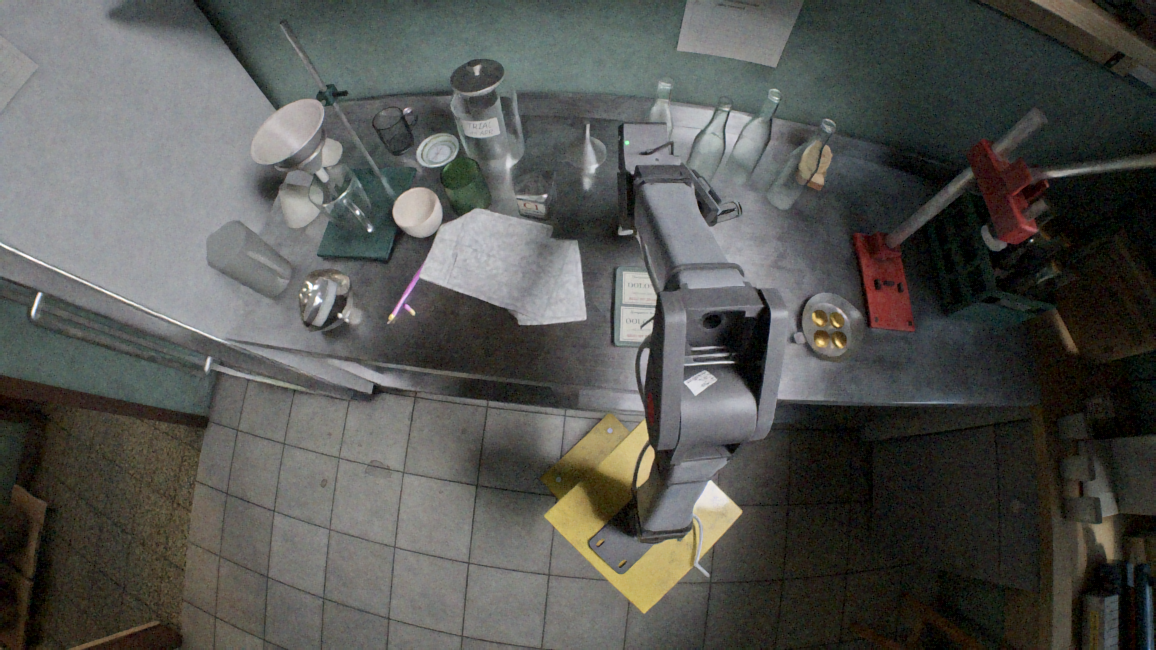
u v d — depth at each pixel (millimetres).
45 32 264
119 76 393
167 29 451
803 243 731
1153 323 478
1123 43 220
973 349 652
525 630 1217
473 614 1234
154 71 454
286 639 1150
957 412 933
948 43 487
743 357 282
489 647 1191
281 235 751
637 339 663
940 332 666
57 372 761
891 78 599
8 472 1138
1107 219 706
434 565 1294
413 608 1234
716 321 283
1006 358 643
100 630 1042
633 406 682
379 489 1385
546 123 832
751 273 709
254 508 1333
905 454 1145
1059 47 397
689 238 315
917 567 1224
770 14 548
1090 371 650
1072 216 761
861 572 1242
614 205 757
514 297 678
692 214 345
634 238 733
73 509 1241
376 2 576
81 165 369
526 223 740
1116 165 229
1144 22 207
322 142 516
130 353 509
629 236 734
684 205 358
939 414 1010
